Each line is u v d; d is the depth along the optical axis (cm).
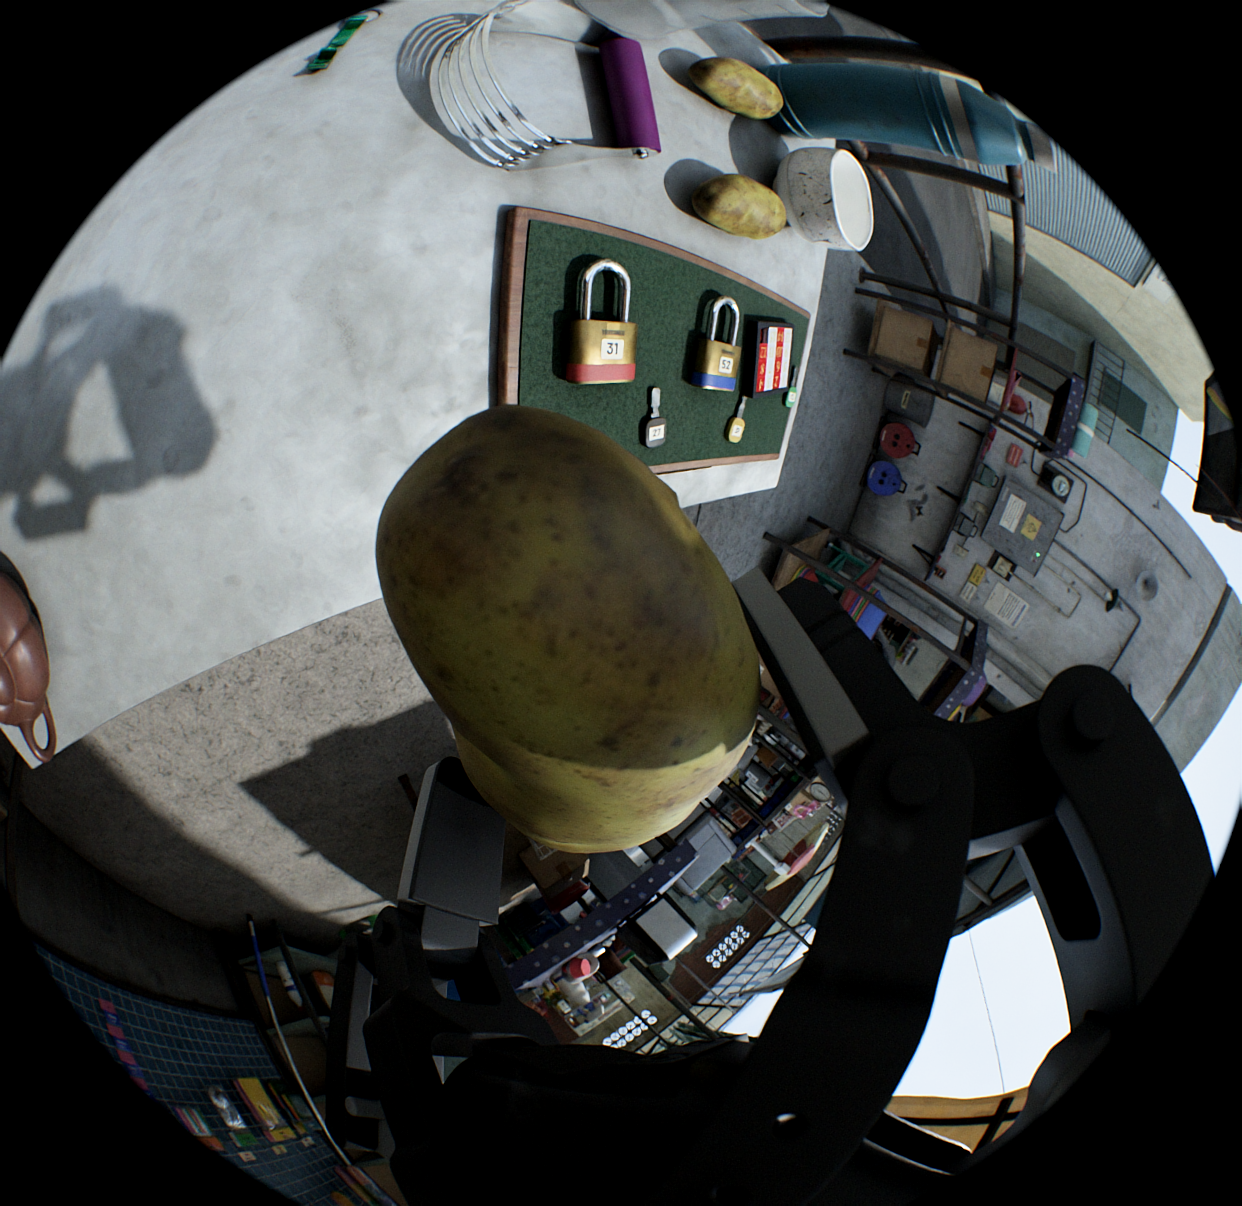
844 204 20.9
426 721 111.4
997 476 172.2
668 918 90.2
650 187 17.1
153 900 53.4
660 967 182.3
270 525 17.2
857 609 173.4
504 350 19.8
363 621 81.3
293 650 71.7
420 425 20.3
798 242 27.2
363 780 105.6
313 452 16.9
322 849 107.0
